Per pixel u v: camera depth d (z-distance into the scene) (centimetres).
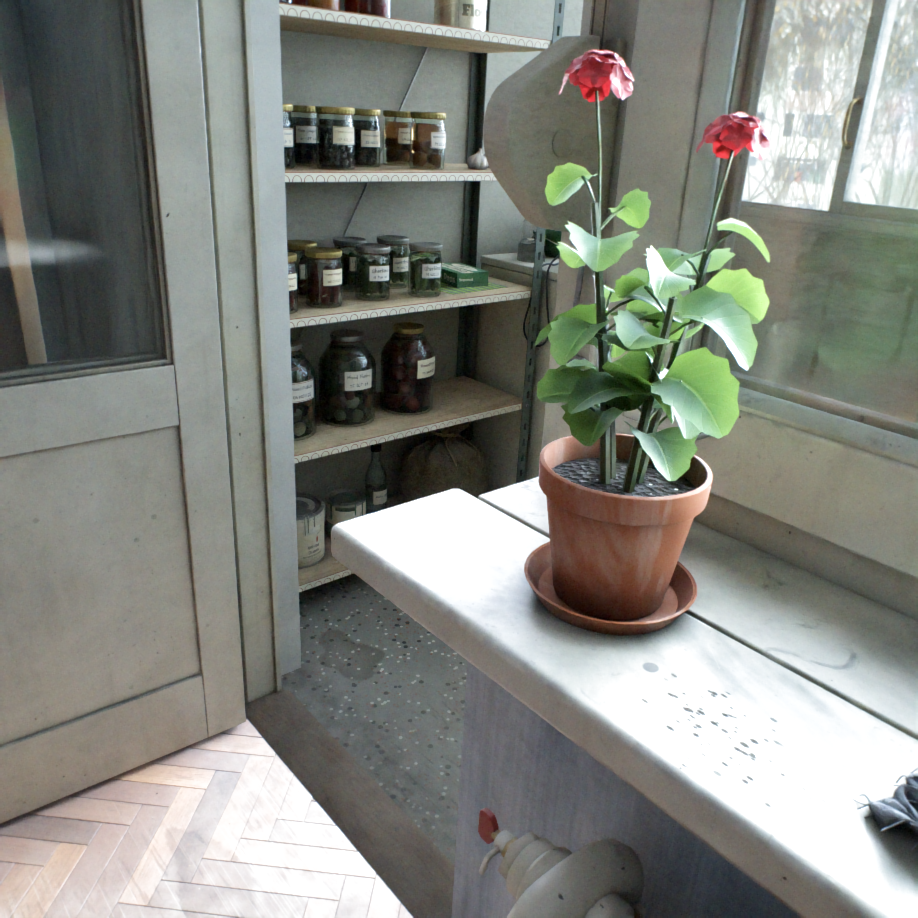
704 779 46.1
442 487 239.4
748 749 48.5
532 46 200.9
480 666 59.0
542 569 65.9
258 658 180.0
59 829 149.6
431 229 237.5
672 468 53.0
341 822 153.6
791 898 41.9
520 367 245.8
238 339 152.0
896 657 57.9
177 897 138.0
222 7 131.3
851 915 39.4
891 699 53.5
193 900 137.6
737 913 65.2
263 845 148.6
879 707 52.7
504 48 207.9
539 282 228.5
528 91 66.1
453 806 159.1
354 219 220.2
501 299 222.1
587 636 58.4
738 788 45.6
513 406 239.1
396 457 257.8
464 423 242.7
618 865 63.6
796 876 41.4
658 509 54.2
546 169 70.1
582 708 51.6
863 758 48.3
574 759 76.8
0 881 139.2
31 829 149.3
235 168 141.1
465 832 95.0
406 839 150.1
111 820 152.1
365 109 192.7
